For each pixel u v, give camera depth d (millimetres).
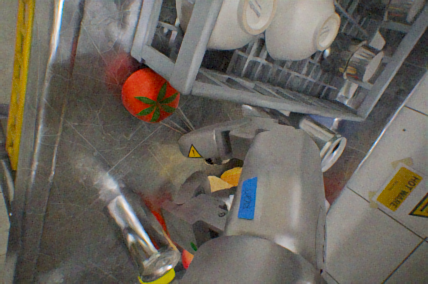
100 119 282
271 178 118
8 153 645
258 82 401
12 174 624
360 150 696
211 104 380
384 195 673
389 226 668
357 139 700
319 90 574
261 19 265
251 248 88
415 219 630
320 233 118
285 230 101
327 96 586
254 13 255
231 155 202
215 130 195
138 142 333
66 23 202
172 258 329
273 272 80
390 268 668
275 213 106
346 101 711
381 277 682
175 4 266
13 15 861
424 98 616
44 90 219
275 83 432
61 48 208
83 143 285
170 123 344
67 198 310
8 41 888
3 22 856
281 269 82
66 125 262
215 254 90
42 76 216
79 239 359
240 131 186
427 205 615
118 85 275
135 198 359
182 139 205
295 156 124
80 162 295
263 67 409
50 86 219
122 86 278
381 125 662
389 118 650
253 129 173
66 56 214
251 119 199
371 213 695
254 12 255
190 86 208
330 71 483
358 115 570
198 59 199
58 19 198
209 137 196
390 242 667
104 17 232
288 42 345
